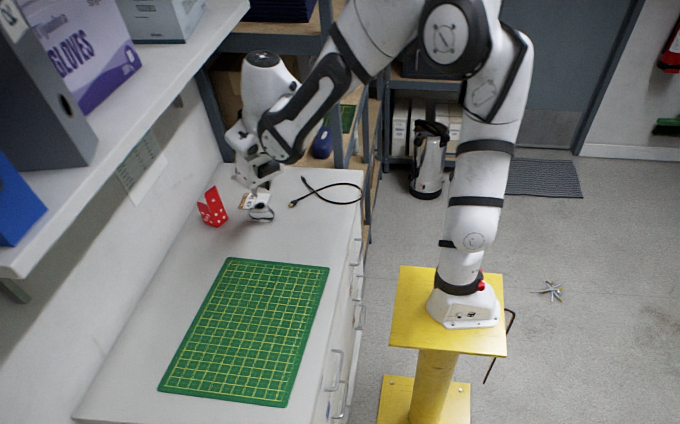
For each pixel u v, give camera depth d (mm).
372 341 2065
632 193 2799
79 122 529
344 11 635
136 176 930
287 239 1099
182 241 1093
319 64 663
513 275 2339
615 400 1875
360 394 1888
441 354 1243
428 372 1355
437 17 543
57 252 738
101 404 811
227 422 790
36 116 477
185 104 1103
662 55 2429
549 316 2163
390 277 2326
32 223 463
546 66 2664
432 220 2624
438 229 2572
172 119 1051
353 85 691
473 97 659
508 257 2426
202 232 1114
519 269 2368
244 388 830
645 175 2925
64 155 518
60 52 559
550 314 2171
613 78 2629
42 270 711
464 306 1055
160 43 774
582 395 1889
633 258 2424
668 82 2620
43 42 533
